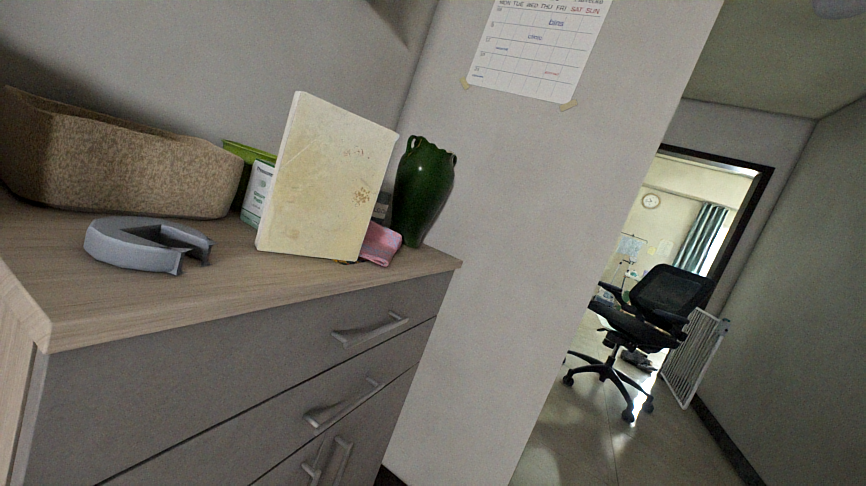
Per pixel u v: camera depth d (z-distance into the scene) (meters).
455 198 0.968
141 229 0.319
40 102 0.395
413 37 0.969
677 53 0.745
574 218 0.829
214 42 0.549
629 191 0.779
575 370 2.333
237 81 0.601
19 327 0.228
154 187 0.399
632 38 0.784
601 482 1.480
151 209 0.407
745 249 2.949
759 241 2.867
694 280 2.358
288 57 0.667
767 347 2.200
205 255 0.344
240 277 0.342
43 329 0.200
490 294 0.916
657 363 3.687
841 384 1.583
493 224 0.917
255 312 0.346
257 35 0.602
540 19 0.875
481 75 0.942
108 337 0.226
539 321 0.859
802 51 2.126
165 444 0.312
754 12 1.968
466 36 0.966
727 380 2.476
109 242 0.276
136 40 0.467
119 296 0.244
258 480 0.466
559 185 0.846
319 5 0.683
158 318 0.251
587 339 3.641
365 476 0.890
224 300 0.295
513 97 0.902
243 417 0.390
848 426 1.468
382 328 0.546
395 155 1.061
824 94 2.442
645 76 0.771
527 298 0.873
